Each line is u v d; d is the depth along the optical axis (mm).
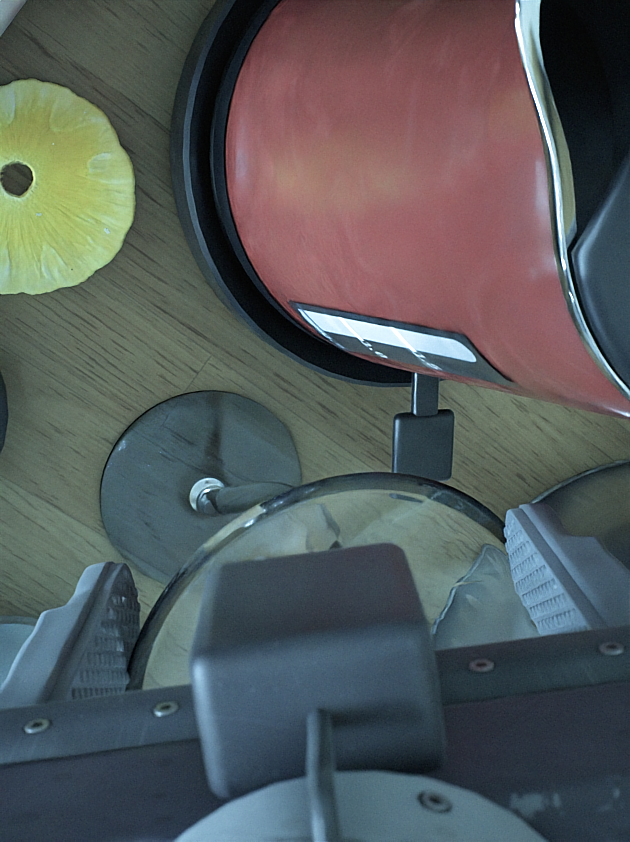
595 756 138
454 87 244
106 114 384
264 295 398
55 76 375
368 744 138
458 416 467
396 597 145
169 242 404
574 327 229
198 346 418
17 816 143
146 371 413
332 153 297
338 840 114
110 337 405
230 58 381
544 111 208
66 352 401
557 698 154
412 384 412
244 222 365
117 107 385
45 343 397
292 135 319
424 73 256
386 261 286
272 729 137
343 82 293
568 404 278
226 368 424
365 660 135
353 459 454
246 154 350
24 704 202
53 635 234
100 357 406
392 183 271
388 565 157
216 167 379
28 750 163
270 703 136
